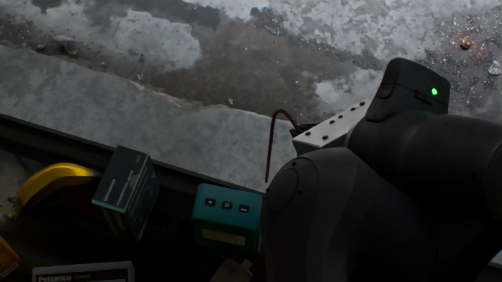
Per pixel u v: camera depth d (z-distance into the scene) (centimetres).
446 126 49.3
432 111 58.7
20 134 98.0
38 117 220.1
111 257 90.0
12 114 220.5
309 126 75.9
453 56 251.9
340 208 43.0
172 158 214.8
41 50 248.3
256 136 219.1
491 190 44.0
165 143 217.1
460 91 244.8
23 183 94.4
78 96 224.1
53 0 258.4
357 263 44.1
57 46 249.2
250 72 246.3
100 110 222.0
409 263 45.8
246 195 81.9
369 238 44.1
